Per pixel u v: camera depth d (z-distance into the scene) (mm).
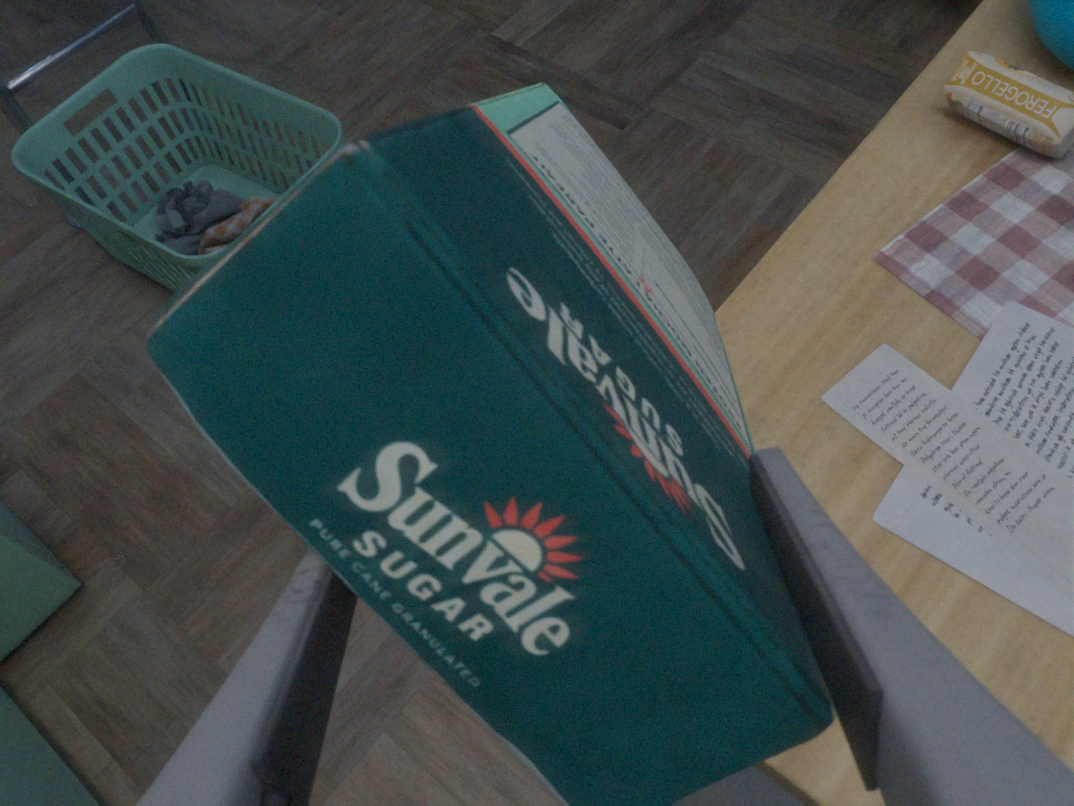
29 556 1222
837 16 1925
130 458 1475
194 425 1499
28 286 1703
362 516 99
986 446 549
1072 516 520
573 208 153
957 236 638
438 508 98
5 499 1453
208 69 1584
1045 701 470
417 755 1186
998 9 769
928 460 547
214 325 93
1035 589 500
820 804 455
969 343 591
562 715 108
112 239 1468
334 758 1193
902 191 668
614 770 111
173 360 96
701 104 1813
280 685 91
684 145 1755
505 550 99
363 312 90
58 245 1755
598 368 108
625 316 139
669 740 108
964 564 511
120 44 2093
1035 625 491
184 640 1299
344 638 110
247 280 91
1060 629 488
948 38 1856
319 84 1952
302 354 93
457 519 98
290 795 83
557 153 175
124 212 1721
